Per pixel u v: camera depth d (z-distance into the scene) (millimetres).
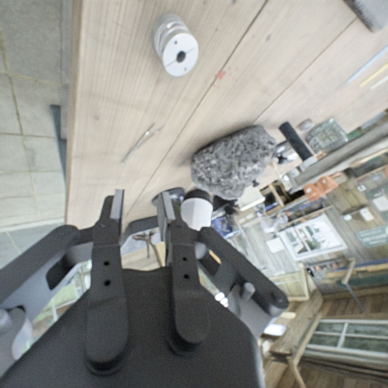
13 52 702
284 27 198
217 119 295
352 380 1963
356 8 213
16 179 1277
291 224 4080
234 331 68
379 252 3147
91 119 204
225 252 100
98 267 71
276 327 3254
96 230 93
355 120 579
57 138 850
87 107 190
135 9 137
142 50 163
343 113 485
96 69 162
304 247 6067
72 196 326
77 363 51
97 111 198
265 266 4866
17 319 62
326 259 3767
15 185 1324
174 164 370
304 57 249
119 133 238
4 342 56
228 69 218
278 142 486
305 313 3342
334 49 258
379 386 1781
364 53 293
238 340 65
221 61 204
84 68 157
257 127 341
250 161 315
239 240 5432
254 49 207
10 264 70
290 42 218
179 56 160
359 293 3378
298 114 389
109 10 132
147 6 138
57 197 1662
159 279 79
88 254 96
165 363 56
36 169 1267
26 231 1987
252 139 328
